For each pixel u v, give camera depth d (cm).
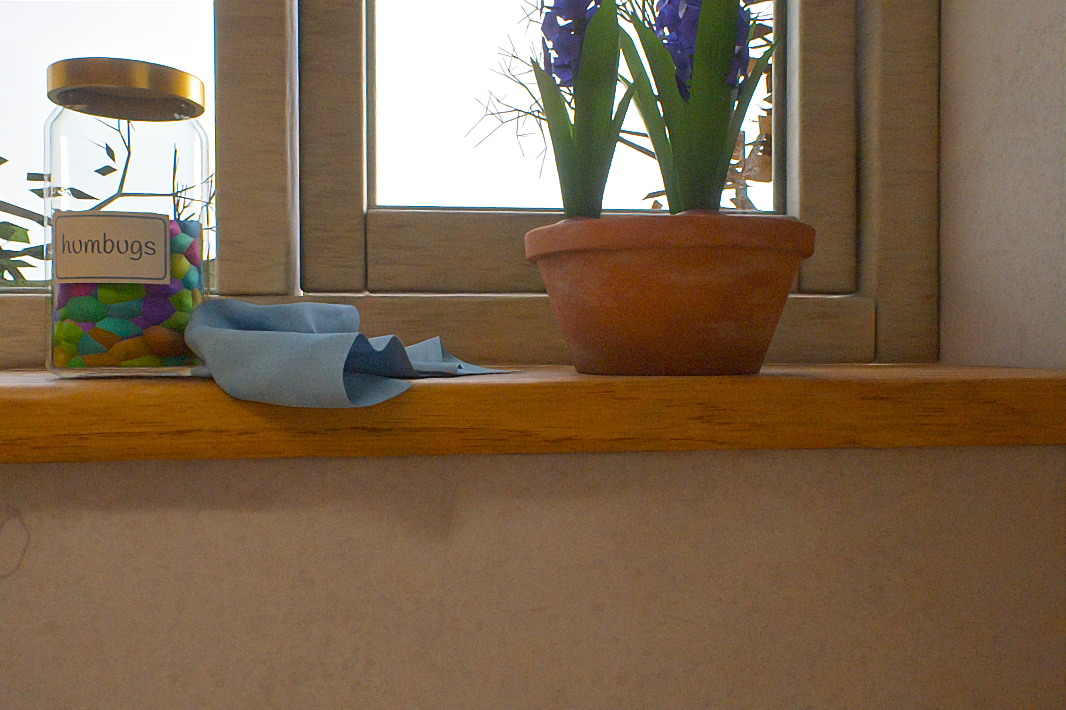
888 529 41.1
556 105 42.5
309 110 59.3
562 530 39.4
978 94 58.5
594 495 39.5
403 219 60.1
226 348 35.2
